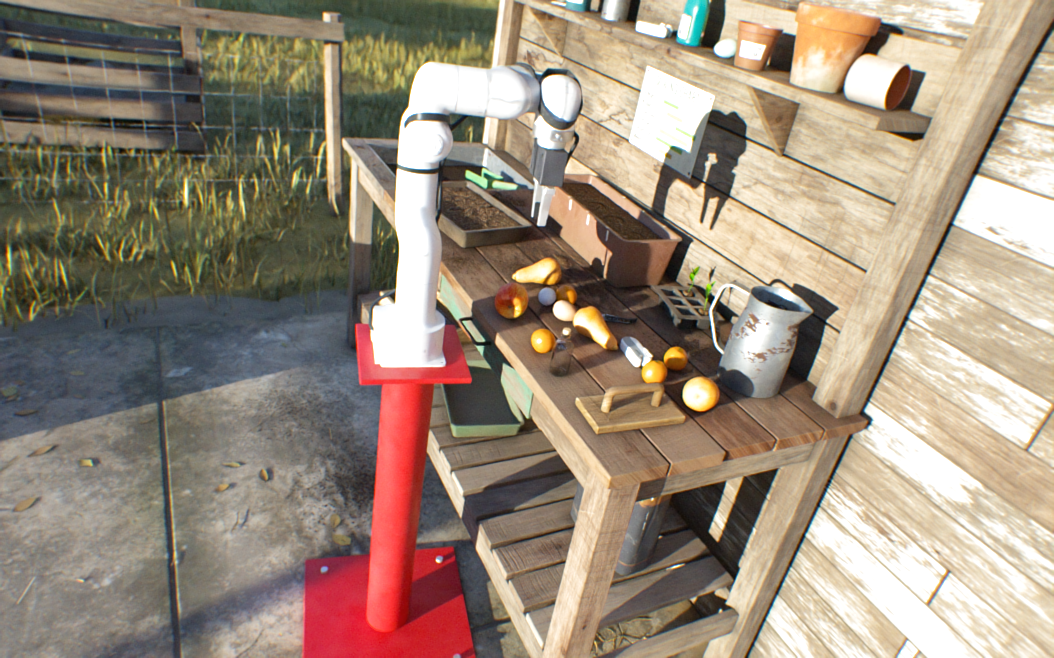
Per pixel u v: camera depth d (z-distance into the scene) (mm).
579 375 1422
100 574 1842
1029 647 1248
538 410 1461
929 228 1248
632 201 2068
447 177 2610
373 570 1730
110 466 2171
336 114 4097
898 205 1276
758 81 1374
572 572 1370
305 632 1775
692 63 1535
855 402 1440
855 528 1537
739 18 1636
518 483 2029
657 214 1971
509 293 1544
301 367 2780
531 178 2536
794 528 1603
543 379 1388
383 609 1772
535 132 1287
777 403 1452
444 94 1184
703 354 1584
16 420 2283
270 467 2275
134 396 2473
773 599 1776
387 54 8727
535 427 2246
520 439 2180
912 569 1423
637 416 1299
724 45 1529
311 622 1802
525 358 1446
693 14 1627
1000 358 1234
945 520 1351
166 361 2677
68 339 2699
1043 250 1161
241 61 7570
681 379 1474
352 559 1994
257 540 2015
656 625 1979
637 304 1758
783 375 1457
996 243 1224
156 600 1801
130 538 1953
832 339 1486
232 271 3433
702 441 1292
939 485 1356
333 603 1861
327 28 3818
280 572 1934
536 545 1813
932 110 1252
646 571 1804
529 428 2236
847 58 1287
